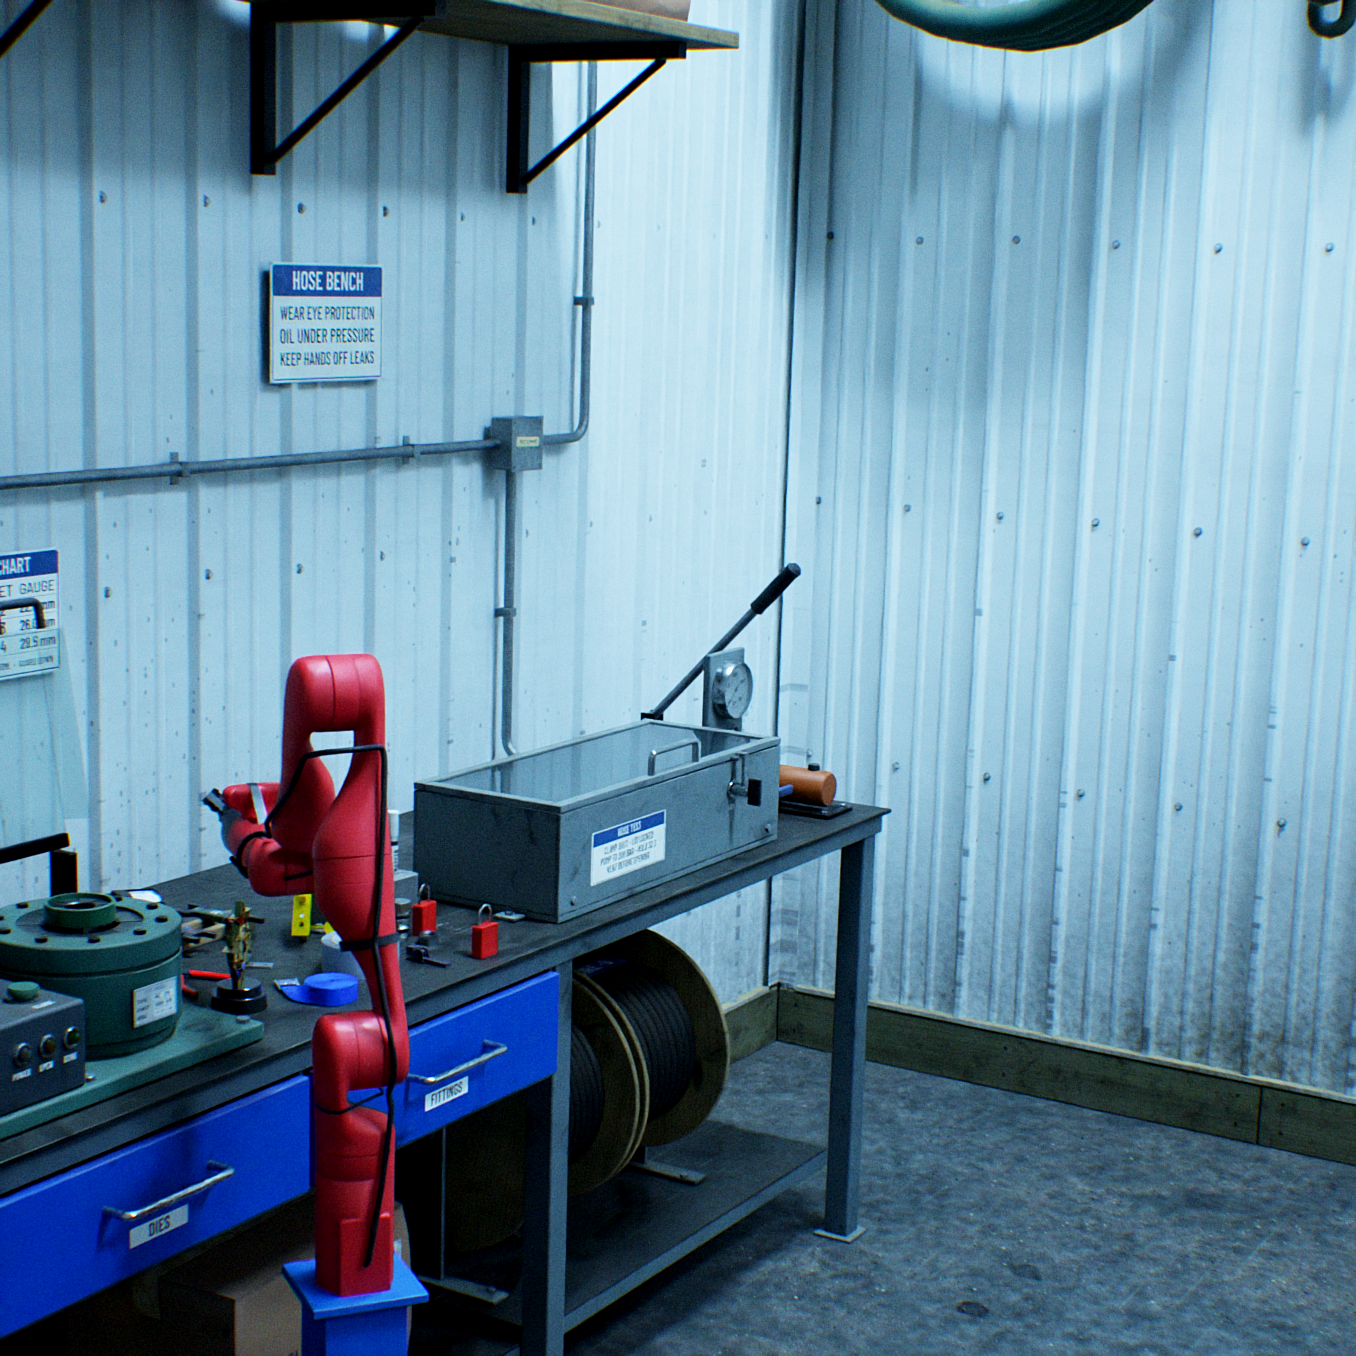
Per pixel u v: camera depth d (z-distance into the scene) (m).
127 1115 2.811
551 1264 3.709
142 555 3.775
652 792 3.860
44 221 3.513
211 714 3.959
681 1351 4.137
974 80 5.231
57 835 3.149
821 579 5.605
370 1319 2.777
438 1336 3.766
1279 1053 5.181
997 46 4.929
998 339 5.277
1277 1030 5.176
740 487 5.391
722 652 4.345
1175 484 5.125
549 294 4.653
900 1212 4.780
